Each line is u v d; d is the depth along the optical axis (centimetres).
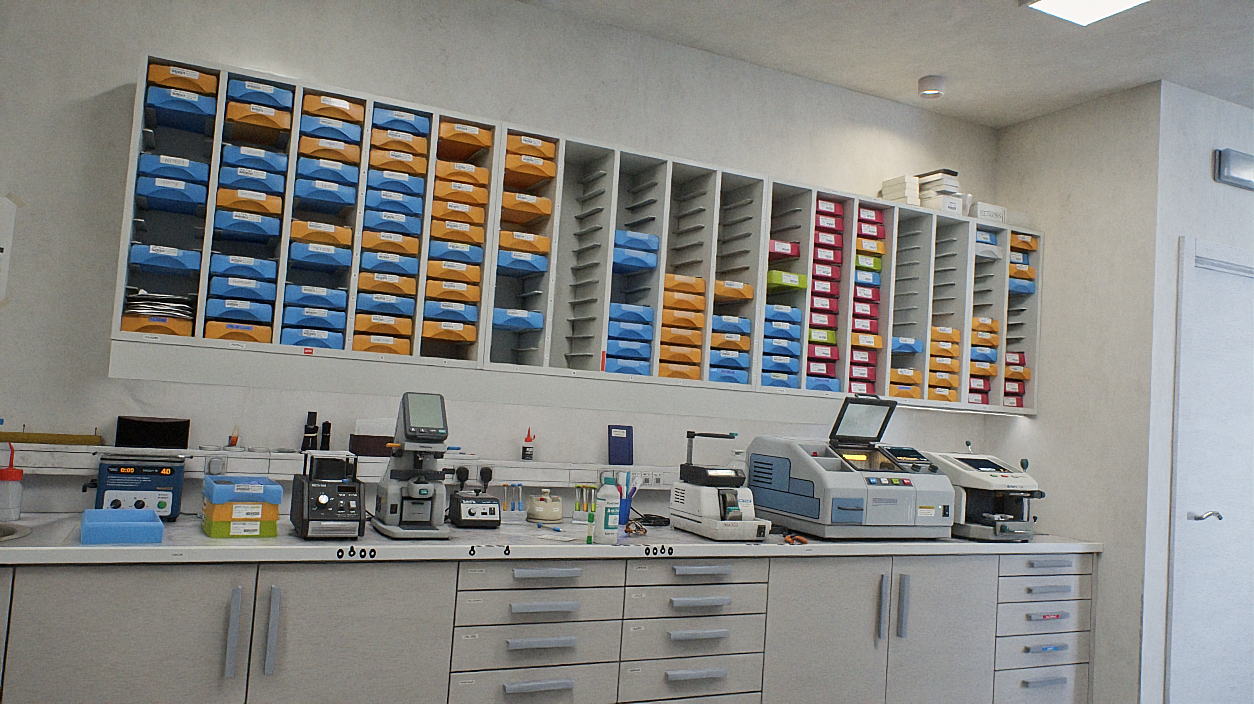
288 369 254.1
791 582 288.2
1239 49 314.0
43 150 253.5
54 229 254.2
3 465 242.1
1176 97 347.8
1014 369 378.5
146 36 265.3
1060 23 303.7
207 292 268.9
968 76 354.9
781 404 325.8
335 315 260.7
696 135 345.1
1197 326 359.4
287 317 255.0
